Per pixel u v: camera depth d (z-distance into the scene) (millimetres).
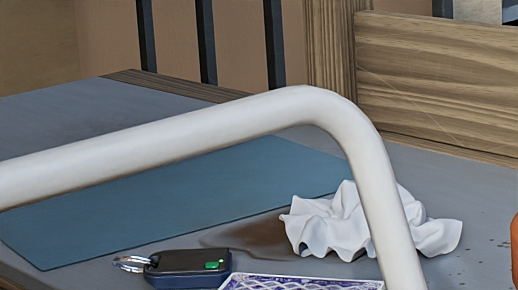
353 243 729
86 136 1043
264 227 782
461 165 888
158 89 1208
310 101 369
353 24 1004
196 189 871
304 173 893
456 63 923
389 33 973
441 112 944
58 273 724
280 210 817
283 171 902
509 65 883
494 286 660
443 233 702
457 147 936
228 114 350
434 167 888
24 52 1411
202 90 1191
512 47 878
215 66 1302
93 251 756
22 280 734
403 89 971
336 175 883
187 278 686
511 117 890
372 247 714
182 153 338
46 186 309
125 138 328
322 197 838
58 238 784
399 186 750
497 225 756
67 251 759
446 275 682
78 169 315
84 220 818
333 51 1003
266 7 1203
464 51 915
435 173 874
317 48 1017
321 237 733
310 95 371
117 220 814
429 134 957
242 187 870
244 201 839
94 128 1069
